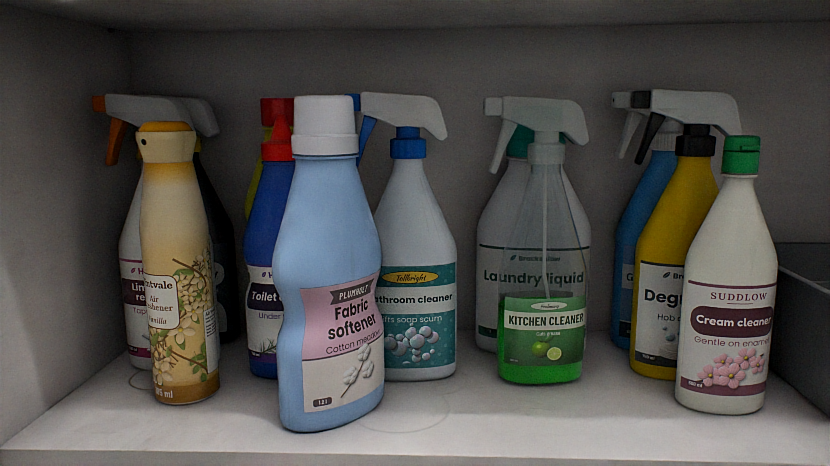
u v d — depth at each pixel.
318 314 0.510
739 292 0.525
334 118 0.494
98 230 0.651
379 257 0.549
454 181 0.726
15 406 0.529
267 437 0.518
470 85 0.704
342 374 0.523
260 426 0.536
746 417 0.545
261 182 0.598
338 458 0.494
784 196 0.711
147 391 0.603
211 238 0.692
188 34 0.708
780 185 0.709
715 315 0.532
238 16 0.585
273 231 0.595
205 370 0.579
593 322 0.751
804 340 0.568
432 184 0.728
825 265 0.701
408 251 0.590
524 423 0.537
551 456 0.487
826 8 0.576
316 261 0.496
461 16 0.596
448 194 0.729
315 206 0.496
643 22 0.658
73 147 0.608
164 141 0.532
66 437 0.522
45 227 0.566
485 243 0.666
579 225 0.649
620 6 0.544
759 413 0.552
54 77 0.580
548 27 0.688
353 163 0.515
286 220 0.503
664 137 0.652
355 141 0.510
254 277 0.613
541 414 0.552
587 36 0.688
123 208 0.701
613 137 0.707
